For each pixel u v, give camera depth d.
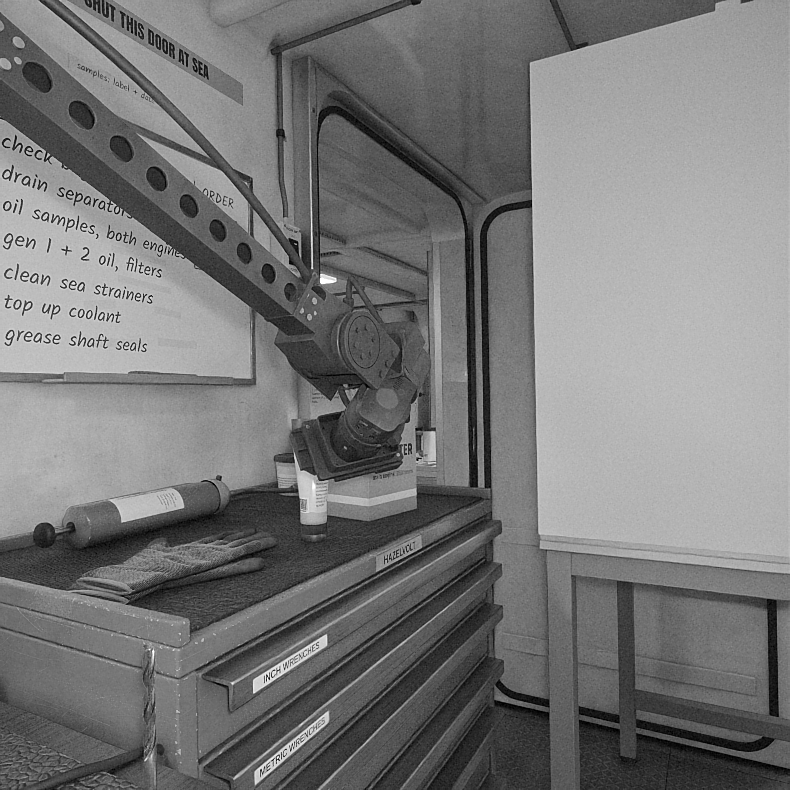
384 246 3.067
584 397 1.058
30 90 0.326
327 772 0.617
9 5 0.818
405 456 1.000
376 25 1.241
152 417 1.013
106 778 0.436
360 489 0.934
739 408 0.948
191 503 0.928
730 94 0.951
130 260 0.970
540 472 1.095
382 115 1.638
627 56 1.022
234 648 0.531
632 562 1.038
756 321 0.936
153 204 0.389
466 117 1.659
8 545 0.787
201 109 1.122
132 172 0.375
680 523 0.988
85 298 0.900
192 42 1.106
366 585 0.733
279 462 1.186
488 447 2.273
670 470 0.995
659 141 0.999
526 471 2.214
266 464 1.267
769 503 0.930
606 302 1.040
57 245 0.863
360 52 1.337
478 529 1.028
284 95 1.341
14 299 0.809
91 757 0.468
